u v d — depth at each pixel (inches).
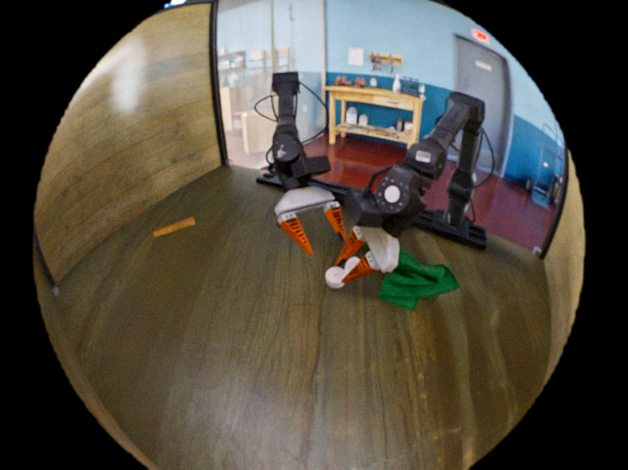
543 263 24.65
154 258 27.44
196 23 27.81
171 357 17.87
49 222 19.55
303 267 26.22
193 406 14.76
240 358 18.37
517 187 109.45
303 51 133.59
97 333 18.34
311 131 166.16
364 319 21.15
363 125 143.43
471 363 16.57
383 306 22.11
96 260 27.02
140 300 22.38
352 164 118.19
